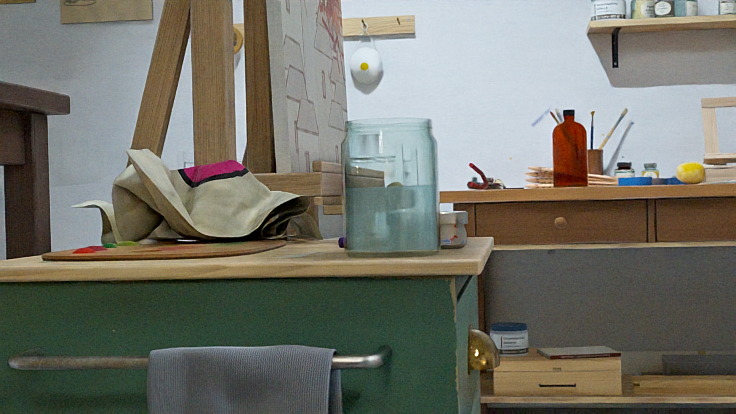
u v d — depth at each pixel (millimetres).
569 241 2923
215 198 1170
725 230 2866
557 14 3564
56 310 868
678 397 3039
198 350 792
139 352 859
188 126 3743
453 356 824
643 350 3539
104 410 863
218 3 1336
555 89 3568
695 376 3148
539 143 3577
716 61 3496
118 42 3774
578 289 3565
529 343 3589
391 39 3641
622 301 3546
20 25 3823
